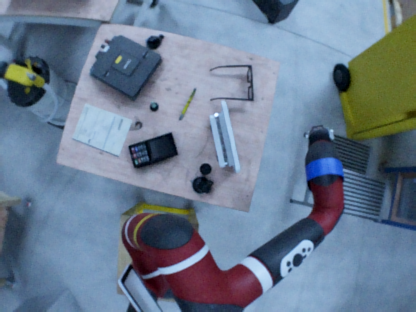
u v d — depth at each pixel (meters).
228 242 1.844
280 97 1.930
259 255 0.558
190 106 1.057
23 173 1.717
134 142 1.029
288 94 1.937
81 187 1.763
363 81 1.651
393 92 1.357
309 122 1.943
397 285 1.977
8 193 1.694
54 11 0.996
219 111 1.067
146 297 0.729
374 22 2.076
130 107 1.034
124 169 1.021
